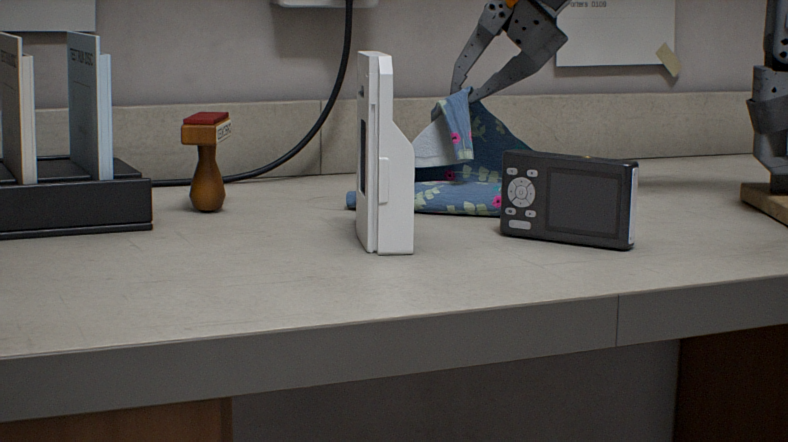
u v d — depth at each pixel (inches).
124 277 28.42
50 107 40.86
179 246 31.99
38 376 22.37
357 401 47.78
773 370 48.20
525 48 37.06
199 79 42.87
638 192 41.94
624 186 31.73
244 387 24.15
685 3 50.98
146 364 23.22
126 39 41.53
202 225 34.91
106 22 41.14
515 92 48.28
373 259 30.79
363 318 25.20
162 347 23.29
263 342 24.15
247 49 43.41
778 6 35.69
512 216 33.59
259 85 43.84
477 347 26.25
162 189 41.15
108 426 23.92
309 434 47.15
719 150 52.26
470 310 26.05
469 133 37.33
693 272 29.77
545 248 32.41
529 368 50.89
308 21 44.18
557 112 48.48
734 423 50.65
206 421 24.78
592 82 49.71
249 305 26.09
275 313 25.48
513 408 50.92
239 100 43.62
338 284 28.10
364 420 48.06
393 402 48.46
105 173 33.62
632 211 32.01
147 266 29.61
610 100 49.43
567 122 48.75
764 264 30.76
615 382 52.94
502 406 50.67
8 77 34.57
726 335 50.85
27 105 32.39
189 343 23.51
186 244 32.26
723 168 48.30
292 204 38.57
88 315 25.02
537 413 51.48
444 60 46.74
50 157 38.09
